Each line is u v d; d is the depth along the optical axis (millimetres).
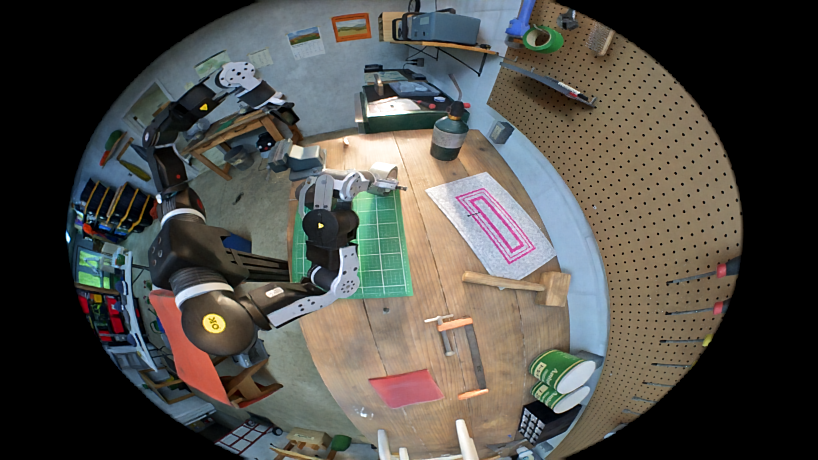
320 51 656
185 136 768
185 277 128
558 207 425
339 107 1526
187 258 135
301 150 499
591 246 328
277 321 193
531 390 269
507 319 392
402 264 445
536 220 498
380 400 289
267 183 1612
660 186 108
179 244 131
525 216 497
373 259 449
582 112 196
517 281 401
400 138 620
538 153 425
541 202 491
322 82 1092
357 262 310
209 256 180
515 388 289
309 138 1877
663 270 113
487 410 252
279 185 1596
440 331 385
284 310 203
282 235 1399
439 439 176
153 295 452
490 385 306
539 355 333
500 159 590
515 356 344
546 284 388
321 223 252
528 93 297
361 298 412
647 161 117
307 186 258
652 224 144
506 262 446
